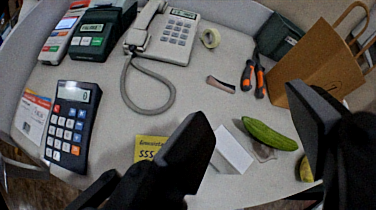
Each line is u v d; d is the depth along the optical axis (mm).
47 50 164
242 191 222
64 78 196
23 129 99
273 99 337
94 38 209
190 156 52
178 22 308
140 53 270
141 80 260
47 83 171
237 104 308
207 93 295
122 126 210
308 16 358
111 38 240
